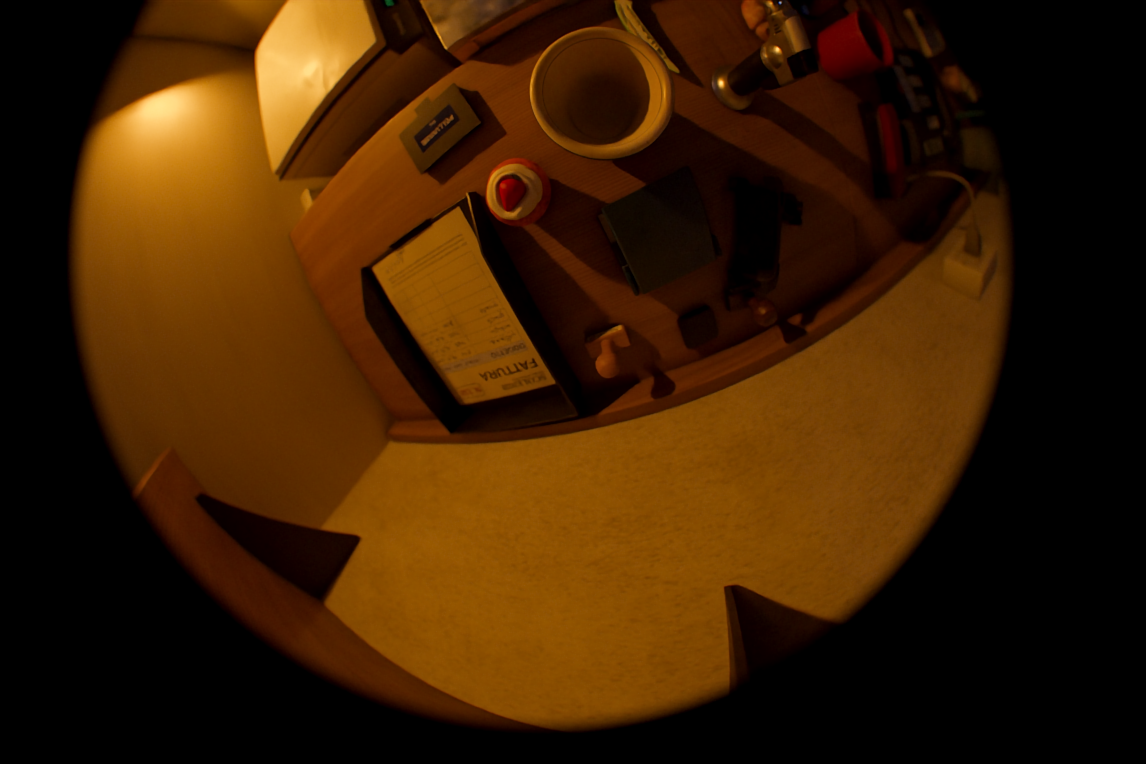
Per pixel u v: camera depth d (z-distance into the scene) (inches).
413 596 5.32
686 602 3.24
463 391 17.25
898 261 7.43
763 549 3.59
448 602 5.14
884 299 7.70
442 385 17.66
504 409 16.62
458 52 11.05
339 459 14.64
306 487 10.75
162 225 6.61
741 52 8.70
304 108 12.76
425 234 14.36
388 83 15.01
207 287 9.95
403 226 14.98
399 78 15.19
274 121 13.67
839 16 5.45
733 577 3.28
